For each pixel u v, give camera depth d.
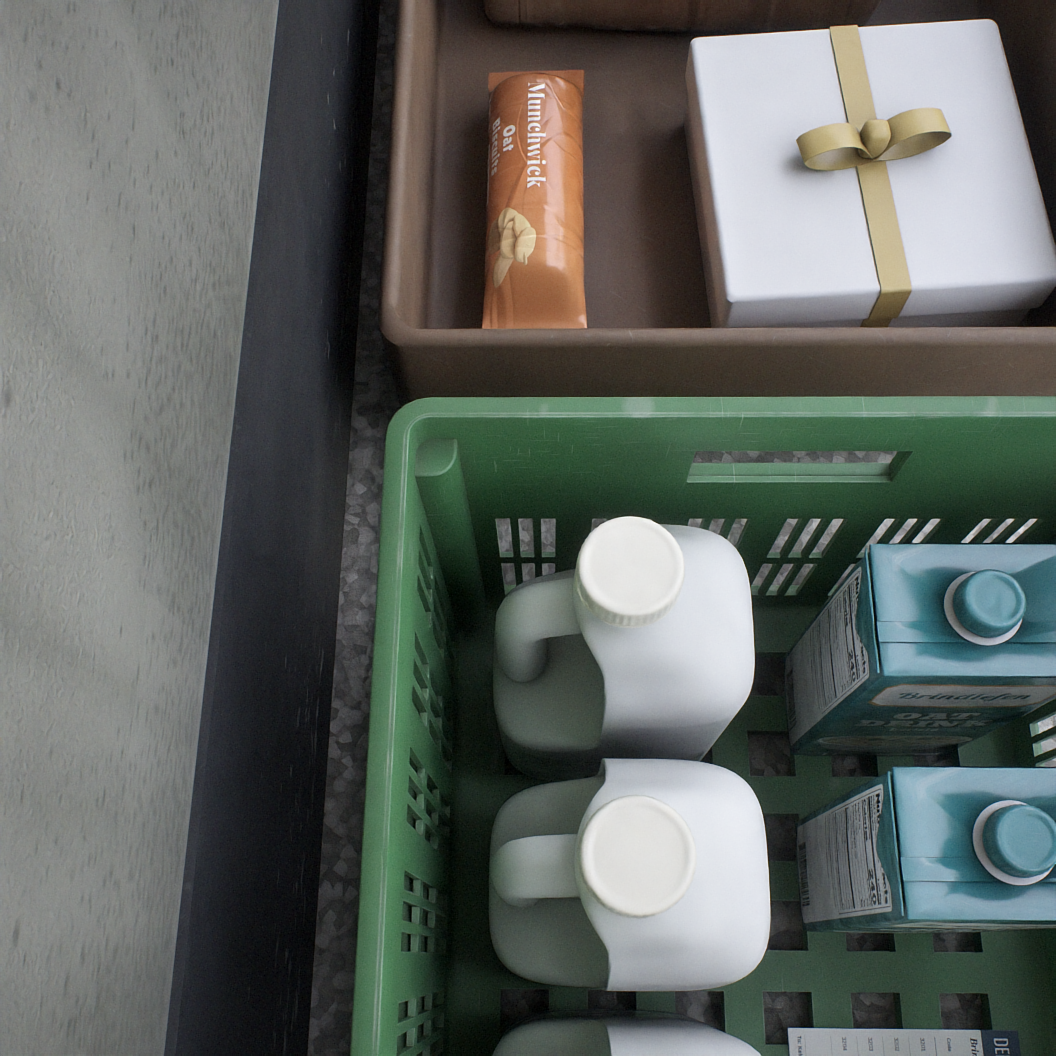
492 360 0.612
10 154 0.278
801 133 0.692
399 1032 0.406
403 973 0.416
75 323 0.316
